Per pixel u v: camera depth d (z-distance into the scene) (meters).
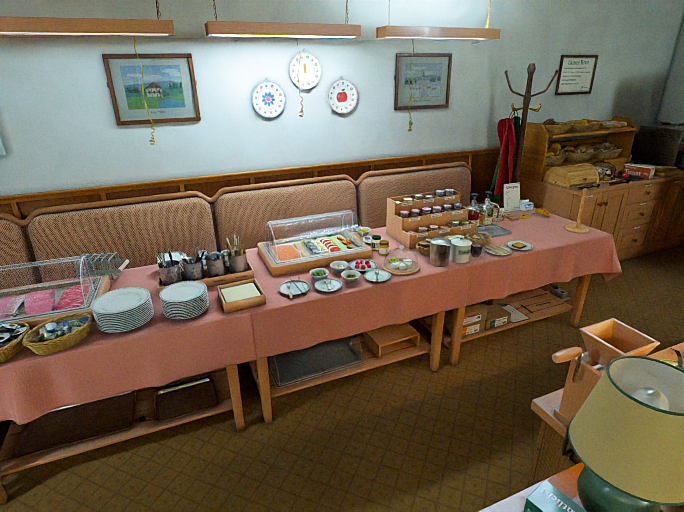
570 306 3.190
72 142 2.627
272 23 2.472
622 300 3.536
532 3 3.533
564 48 3.826
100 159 2.720
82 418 2.214
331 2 2.920
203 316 1.979
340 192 3.286
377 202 3.423
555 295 3.624
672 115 4.500
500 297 2.619
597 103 4.225
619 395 0.764
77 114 2.585
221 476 2.048
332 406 2.468
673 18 4.214
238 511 1.882
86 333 1.822
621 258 4.255
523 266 2.626
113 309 1.849
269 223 2.425
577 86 4.038
